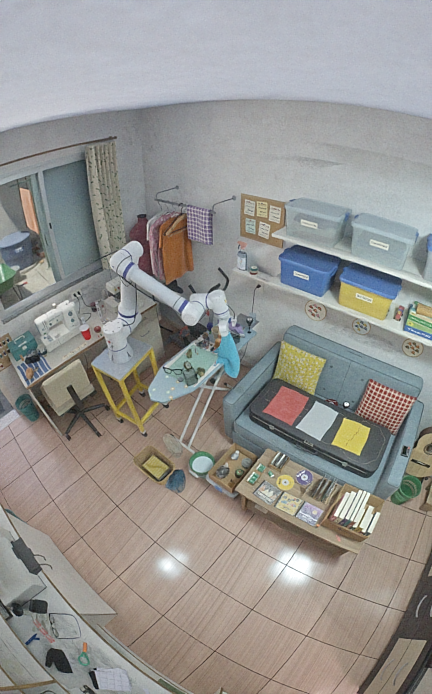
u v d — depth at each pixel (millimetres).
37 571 746
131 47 380
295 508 1527
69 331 2274
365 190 1731
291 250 2085
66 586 859
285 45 419
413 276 1525
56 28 209
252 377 2333
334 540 1333
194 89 1174
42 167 1930
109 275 2915
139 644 838
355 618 1086
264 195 2167
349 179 1757
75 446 2160
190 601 1216
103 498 1806
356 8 216
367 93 909
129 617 1013
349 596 1250
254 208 2255
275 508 1534
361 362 2130
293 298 2448
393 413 1964
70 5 163
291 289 2031
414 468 1944
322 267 1891
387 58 396
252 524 1790
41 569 770
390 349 2120
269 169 2042
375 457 1764
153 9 230
